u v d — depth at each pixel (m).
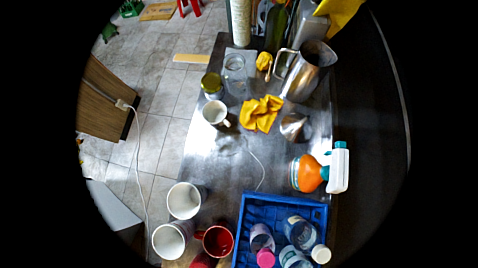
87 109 0.985
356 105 1.813
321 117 0.568
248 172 0.507
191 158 0.522
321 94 0.593
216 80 0.511
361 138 1.678
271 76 0.626
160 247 0.337
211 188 0.491
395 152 1.615
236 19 0.552
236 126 0.557
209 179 0.500
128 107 1.455
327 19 0.418
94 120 1.071
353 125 1.729
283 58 0.656
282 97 0.595
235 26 0.585
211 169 0.510
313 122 0.562
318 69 0.398
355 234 1.349
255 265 0.407
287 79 0.514
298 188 0.408
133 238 1.152
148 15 2.066
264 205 0.469
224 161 0.518
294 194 0.484
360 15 2.415
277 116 0.570
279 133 0.549
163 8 2.106
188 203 0.442
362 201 1.457
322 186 0.475
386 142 1.657
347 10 0.405
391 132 1.697
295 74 0.458
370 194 1.476
